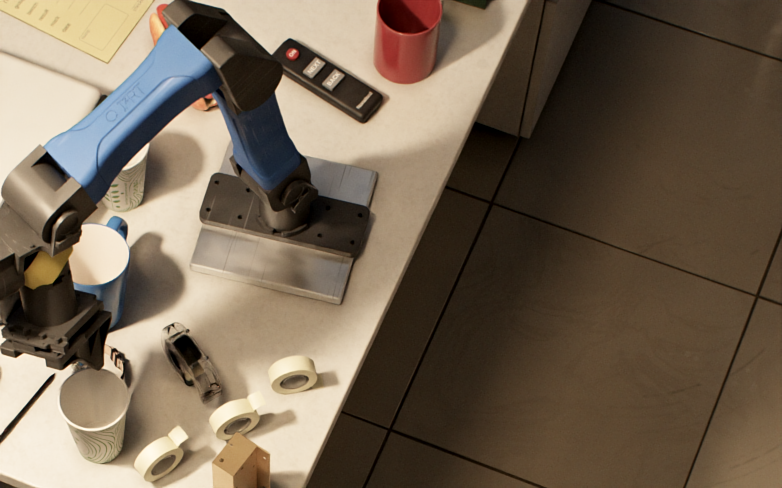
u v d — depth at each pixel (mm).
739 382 3288
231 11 2656
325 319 2463
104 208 2526
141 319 2460
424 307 3341
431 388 3277
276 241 2492
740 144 3483
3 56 2502
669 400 3273
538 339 3318
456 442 3236
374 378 3283
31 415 2402
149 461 2323
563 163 3464
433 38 2550
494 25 2652
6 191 2073
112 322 2434
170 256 2498
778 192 3443
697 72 3545
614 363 3301
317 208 2501
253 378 2428
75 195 2052
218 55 2051
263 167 2314
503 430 3246
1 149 2443
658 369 3297
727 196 3439
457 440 3238
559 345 3314
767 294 3358
